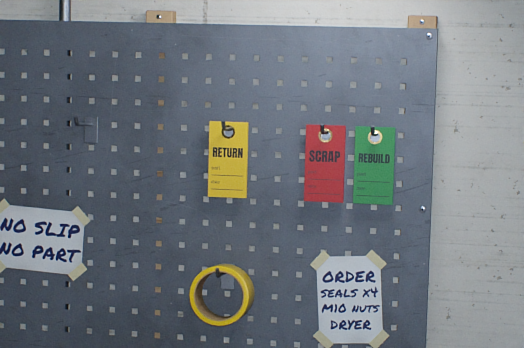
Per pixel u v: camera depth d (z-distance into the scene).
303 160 2.046
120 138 2.098
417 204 2.019
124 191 2.106
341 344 2.064
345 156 2.033
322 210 2.048
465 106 2.037
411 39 1.995
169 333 2.116
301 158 2.094
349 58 2.016
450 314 2.074
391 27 2.046
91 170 2.162
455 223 2.058
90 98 2.150
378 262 2.038
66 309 2.174
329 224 2.048
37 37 2.107
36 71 2.113
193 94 2.068
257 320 2.086
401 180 2.020
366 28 2.006
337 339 2.064
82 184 2.118
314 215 2.051
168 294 2.109
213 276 2.092
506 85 2.022
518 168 2.031
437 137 2.050
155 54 2.073
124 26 2.078
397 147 2.016
